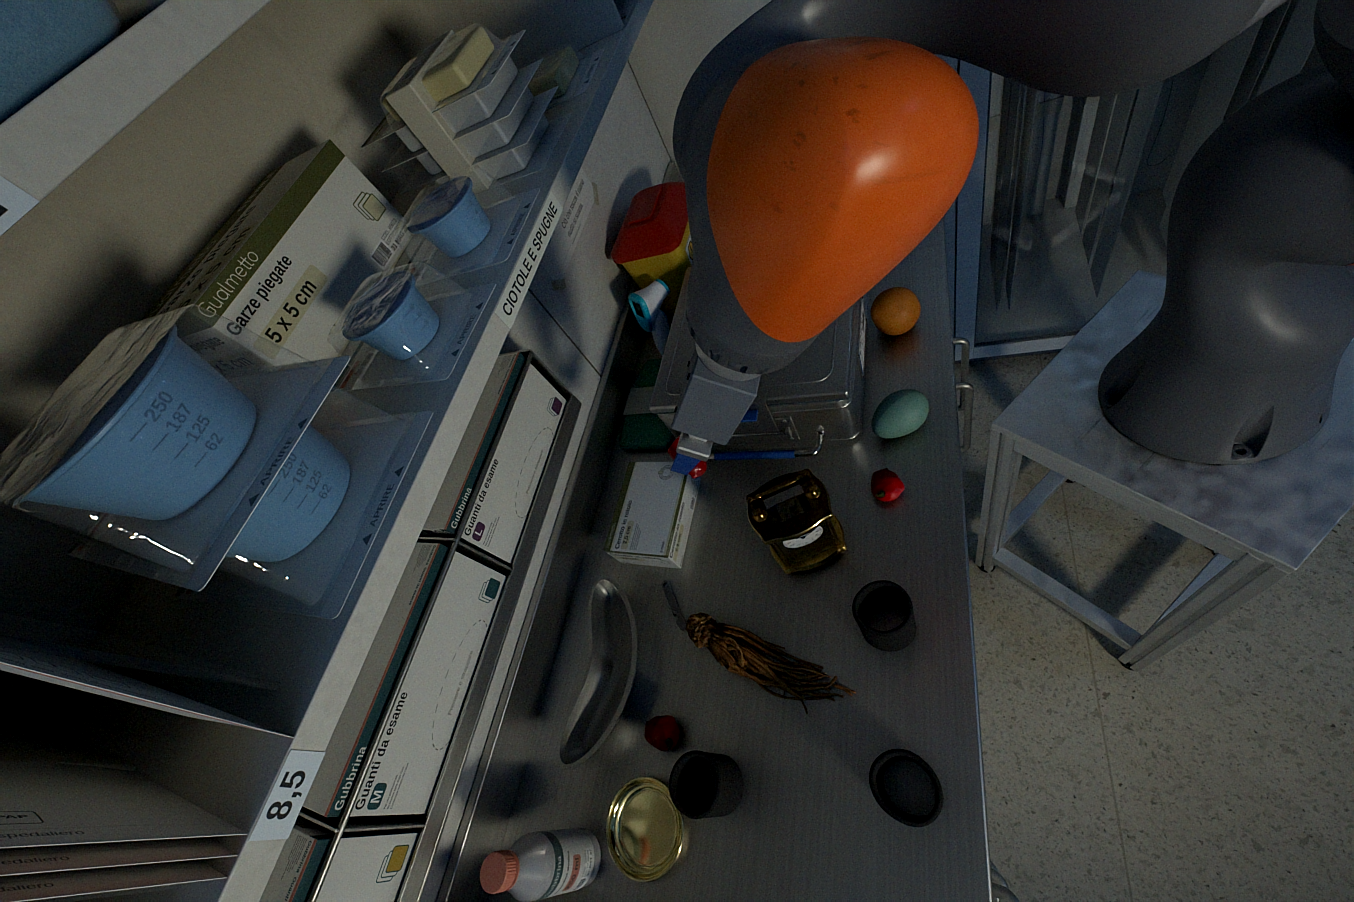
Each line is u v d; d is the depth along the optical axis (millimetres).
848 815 539
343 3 532
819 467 751
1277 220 485
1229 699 1092
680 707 665
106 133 187
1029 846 1107
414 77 402
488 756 660
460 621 555
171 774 256
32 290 339
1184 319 627
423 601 517
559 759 654
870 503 693
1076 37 242
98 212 367
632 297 898
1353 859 930
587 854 592
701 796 600
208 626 307
